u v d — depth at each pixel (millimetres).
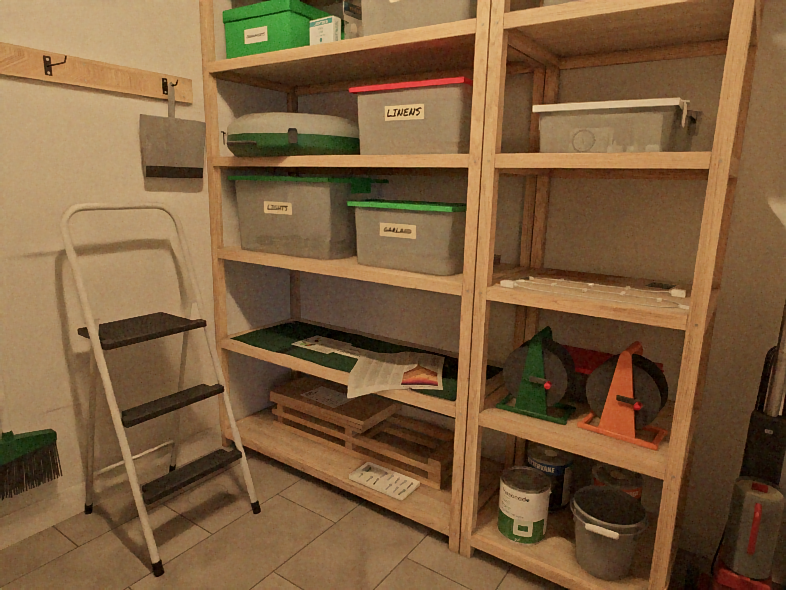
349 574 1669
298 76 2230
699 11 1292
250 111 2335
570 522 1810
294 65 2017
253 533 1850
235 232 2360
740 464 1696
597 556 1538
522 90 1898
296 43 1937
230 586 1608
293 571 1676
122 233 1940
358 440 2175
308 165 1872
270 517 1940
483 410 1662
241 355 2488
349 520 1934
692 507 1798
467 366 1634
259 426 2455
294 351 2177
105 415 1983
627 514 1630
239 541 1808
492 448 2206
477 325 1592
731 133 1160
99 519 1905
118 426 1635
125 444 1639
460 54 1781
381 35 1619
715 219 1203
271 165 1975
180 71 2038
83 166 1797
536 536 1688
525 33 1516
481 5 1429
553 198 1897
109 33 1806
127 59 1868
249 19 1994
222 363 2350
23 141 1643
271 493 2088
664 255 1723
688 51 1578
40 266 1731
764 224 1559
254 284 2493
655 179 1684
